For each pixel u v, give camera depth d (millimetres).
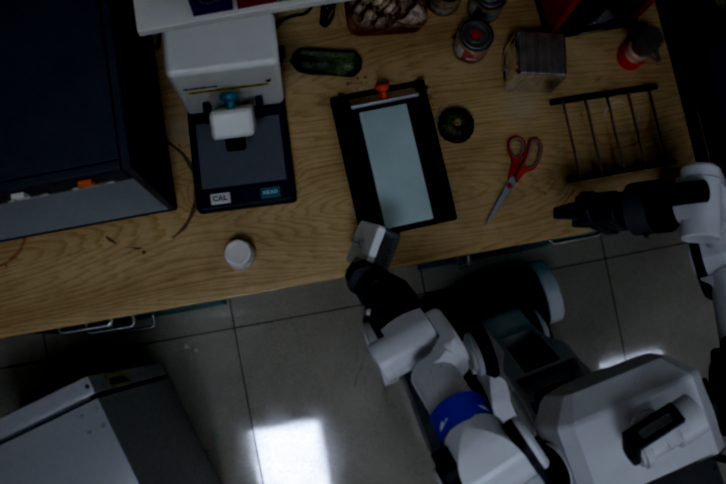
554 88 1695
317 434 2512
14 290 1636
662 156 1733
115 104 1244
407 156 1669
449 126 1658
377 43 1731
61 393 1659
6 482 1631
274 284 1662
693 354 2595
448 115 1662
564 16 1613
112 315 1640
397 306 1248
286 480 2491
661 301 2611
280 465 2496
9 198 1275
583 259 2614
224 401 2511
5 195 1249
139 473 1683
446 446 1020
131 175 1289
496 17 1745
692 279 2624
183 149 1686
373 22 1642
